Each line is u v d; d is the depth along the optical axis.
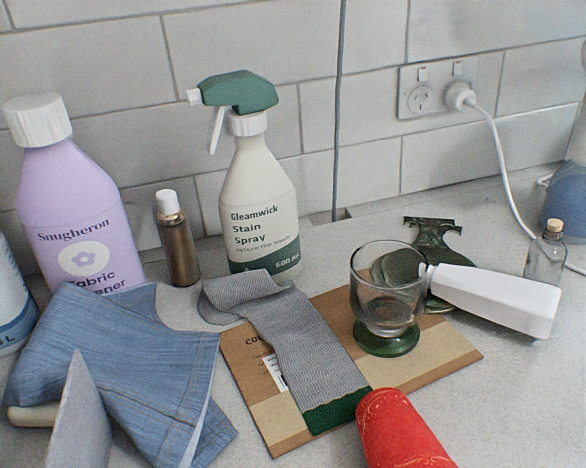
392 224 0.752
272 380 0.529
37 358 0.508
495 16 0.697
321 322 0.581
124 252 0.568
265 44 0.630
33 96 0.487
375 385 0.516
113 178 0.664
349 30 0.650
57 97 0.481
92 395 0.451
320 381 0.520
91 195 0.517
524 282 0.558
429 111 0.736
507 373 0.524
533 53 0.745
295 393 0.509
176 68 0.614
